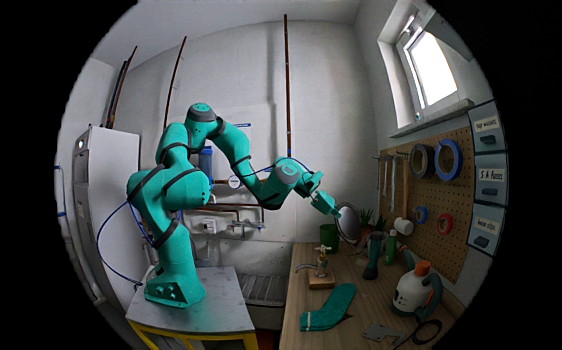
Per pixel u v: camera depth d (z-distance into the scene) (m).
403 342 0.196
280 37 1.066
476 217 0.165
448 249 0.333
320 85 1.053
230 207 1.108
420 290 0.297
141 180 0.358
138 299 0.318
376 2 0.510
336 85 1.043
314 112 1.062
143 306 0.298
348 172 1.053
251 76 1.093
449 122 0.362
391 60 0.724
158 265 0.403
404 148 0.669
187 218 1.143
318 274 0.607
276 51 1.072
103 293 0.690
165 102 1.165
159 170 0.400
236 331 0.314
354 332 0.313
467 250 0.240
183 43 1.059
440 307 0.253
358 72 1.023
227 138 0.658
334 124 1.053
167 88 1.162
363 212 0.965
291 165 0.677
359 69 1.021
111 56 0.773
